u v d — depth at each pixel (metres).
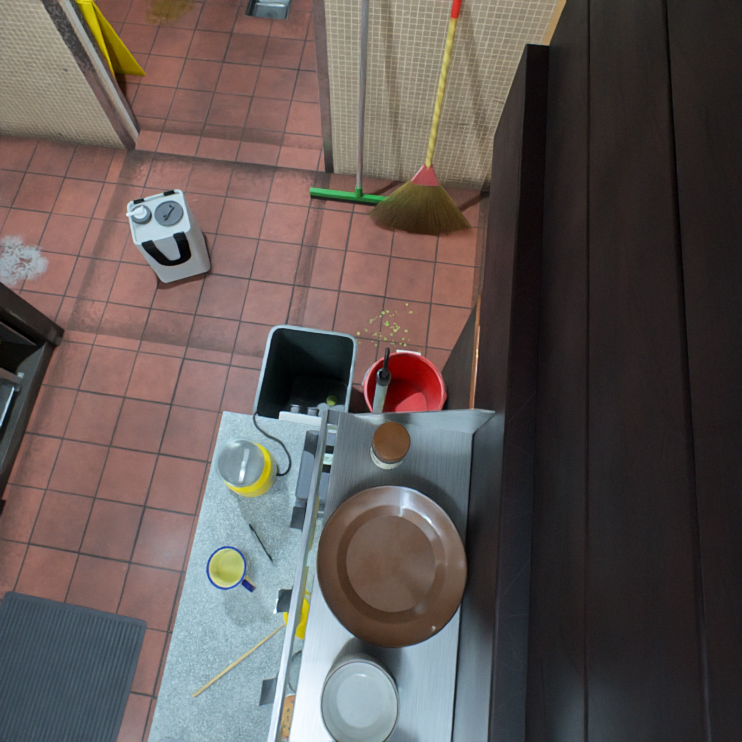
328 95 2.350
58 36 2.285
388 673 0.644
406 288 2.609
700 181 0.342
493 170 0.943
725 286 0.302
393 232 2.677
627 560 0.368
